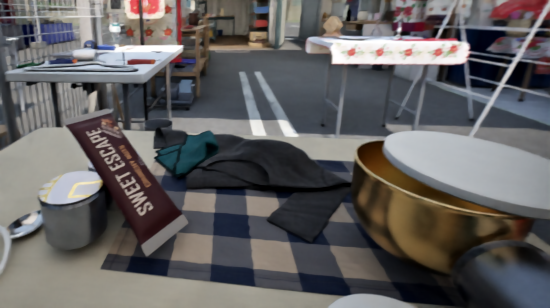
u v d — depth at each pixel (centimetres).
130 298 24.3
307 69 516.0
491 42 358.7
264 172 40.1
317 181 39.1
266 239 30.3
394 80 421.4
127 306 23.7
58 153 50.6
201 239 30.5
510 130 239.5
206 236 30.9
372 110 294.3
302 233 30.7
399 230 22.8
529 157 25.3
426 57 191.0
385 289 24.6
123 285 25.5
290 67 538.2
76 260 28.2
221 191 38.7
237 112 295.7
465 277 20.1
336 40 215.2
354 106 307.9
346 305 16.1
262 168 40.2
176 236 31.0
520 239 20.4
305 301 23.8
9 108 118.1
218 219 33.4
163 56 147.4
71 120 32.8
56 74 109.6
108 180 29.2
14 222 32.1
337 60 199.3
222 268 27.0
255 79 444.2
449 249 21.0
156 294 24.6
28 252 29.3
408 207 22.0
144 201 29.1
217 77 463.4
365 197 25.3
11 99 118.5
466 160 24.7
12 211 35.6
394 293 24.3
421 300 23.6
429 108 297.3
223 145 48.7
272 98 342.3
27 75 111.4
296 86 396.9
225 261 27.7
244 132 245.2
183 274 26.4
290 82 420.7
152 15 218.3
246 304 23.6
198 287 25.2
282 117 278.9
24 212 35.4
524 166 23.8
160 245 27.5
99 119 34.4
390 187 22.8
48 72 110.4
